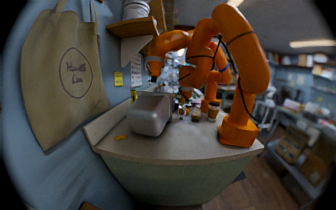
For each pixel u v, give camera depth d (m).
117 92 0.426
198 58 0.283
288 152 0.482
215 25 0.169
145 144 0.285
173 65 5.524
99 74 0.240
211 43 0.318
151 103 0.319
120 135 0.317
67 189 0.093
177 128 0.389
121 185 0.376
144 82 0.889
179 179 0.291
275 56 1.579
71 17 0.078
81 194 0.129
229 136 0.278
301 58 0.794
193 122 0.442
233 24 0.130
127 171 0.282
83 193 0.138
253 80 0.149
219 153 0.243
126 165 0.266
